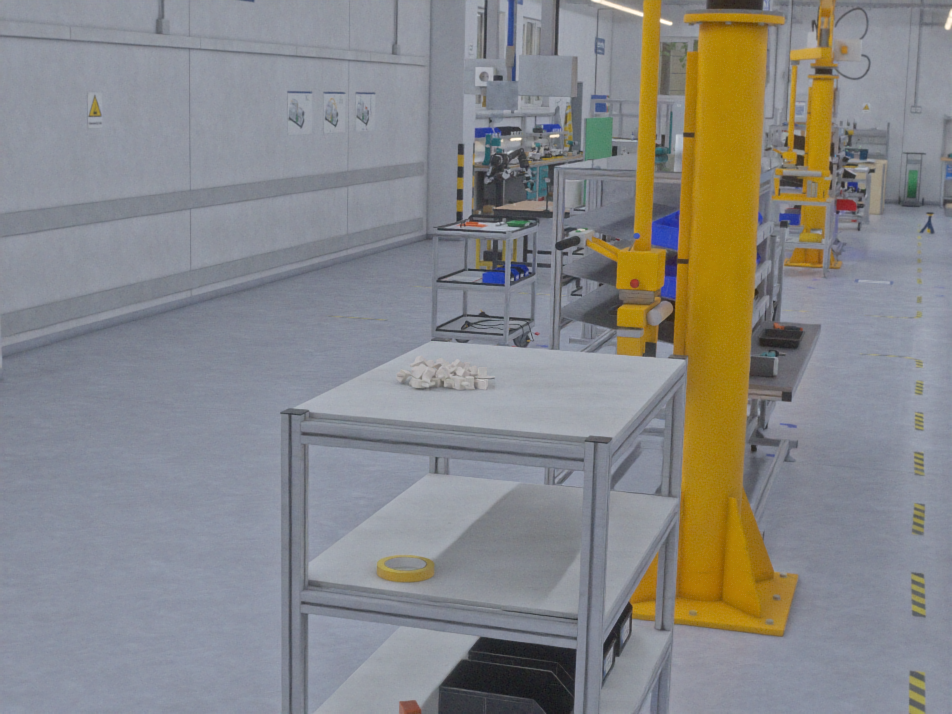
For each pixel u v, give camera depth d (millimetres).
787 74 19976
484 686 2863
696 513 5317
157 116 11701
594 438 2497
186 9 12021
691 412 5280
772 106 27731
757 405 7575
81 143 10659
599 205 7689
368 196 16379
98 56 10787
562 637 2564
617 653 3227
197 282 12541
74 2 10421
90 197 10834
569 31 25002
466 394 2849
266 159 13736
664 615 3408
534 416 2670
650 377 3066
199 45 12176
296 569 2682
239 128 13138
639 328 4969
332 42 15049
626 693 3033
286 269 14370
